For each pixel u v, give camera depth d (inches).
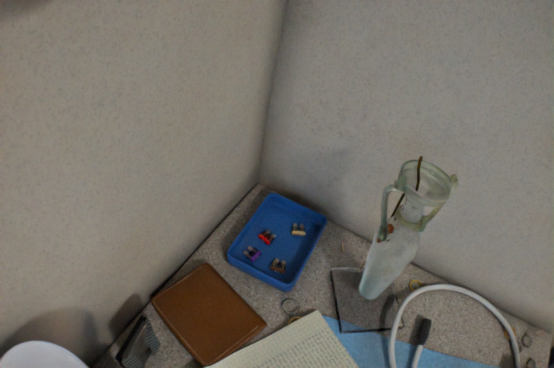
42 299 8.96
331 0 13.69
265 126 19.66
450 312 17.98
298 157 19.88
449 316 17.79
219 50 12.21
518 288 17.05
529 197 13.97
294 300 17.28
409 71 13.92
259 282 17.84
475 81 12.63
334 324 16.63
